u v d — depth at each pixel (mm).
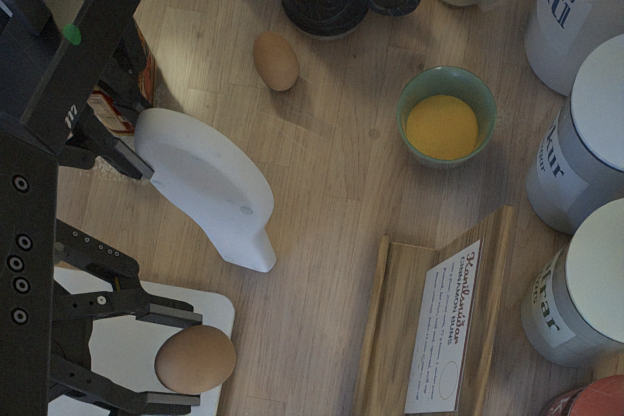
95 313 295
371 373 536
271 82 547
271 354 552
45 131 236
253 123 571
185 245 562
